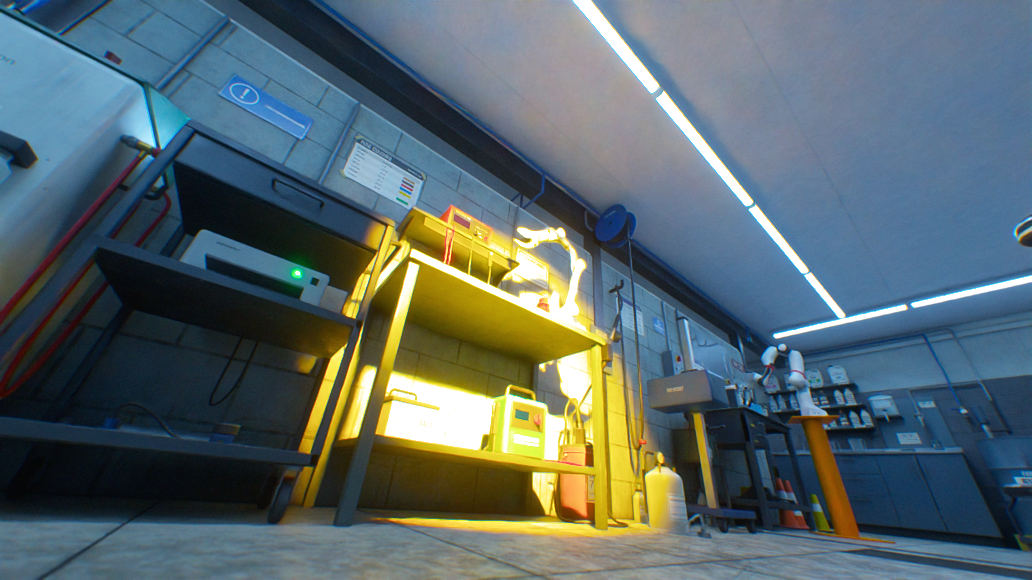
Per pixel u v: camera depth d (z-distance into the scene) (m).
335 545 0.658
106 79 0.828
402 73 2.363
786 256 3.748
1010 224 3.104
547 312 1.640
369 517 1.133
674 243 3.715
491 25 2.097
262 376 1.341
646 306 3.532
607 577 0.609
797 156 2.692
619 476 2.438
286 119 1.741
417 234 1.925
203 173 0.949
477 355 2.011
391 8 2.063
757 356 6.237
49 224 0.770
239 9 2.134
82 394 1.048
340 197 1.174
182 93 1.489
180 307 1.034
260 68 1.749
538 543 0.923
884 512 4.194
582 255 3.083
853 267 3.816
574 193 3.214
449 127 2.495
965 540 3.724
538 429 1.645
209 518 0.823
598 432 1.623
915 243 3.412
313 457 0.889
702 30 2.030
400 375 1.685
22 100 0.727
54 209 0.765
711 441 2.940
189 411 1.182
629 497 2.432
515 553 0.751
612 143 2.727
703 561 0.886
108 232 0.786
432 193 2.203
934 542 3.426
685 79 2.272
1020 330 4.260
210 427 1.202
